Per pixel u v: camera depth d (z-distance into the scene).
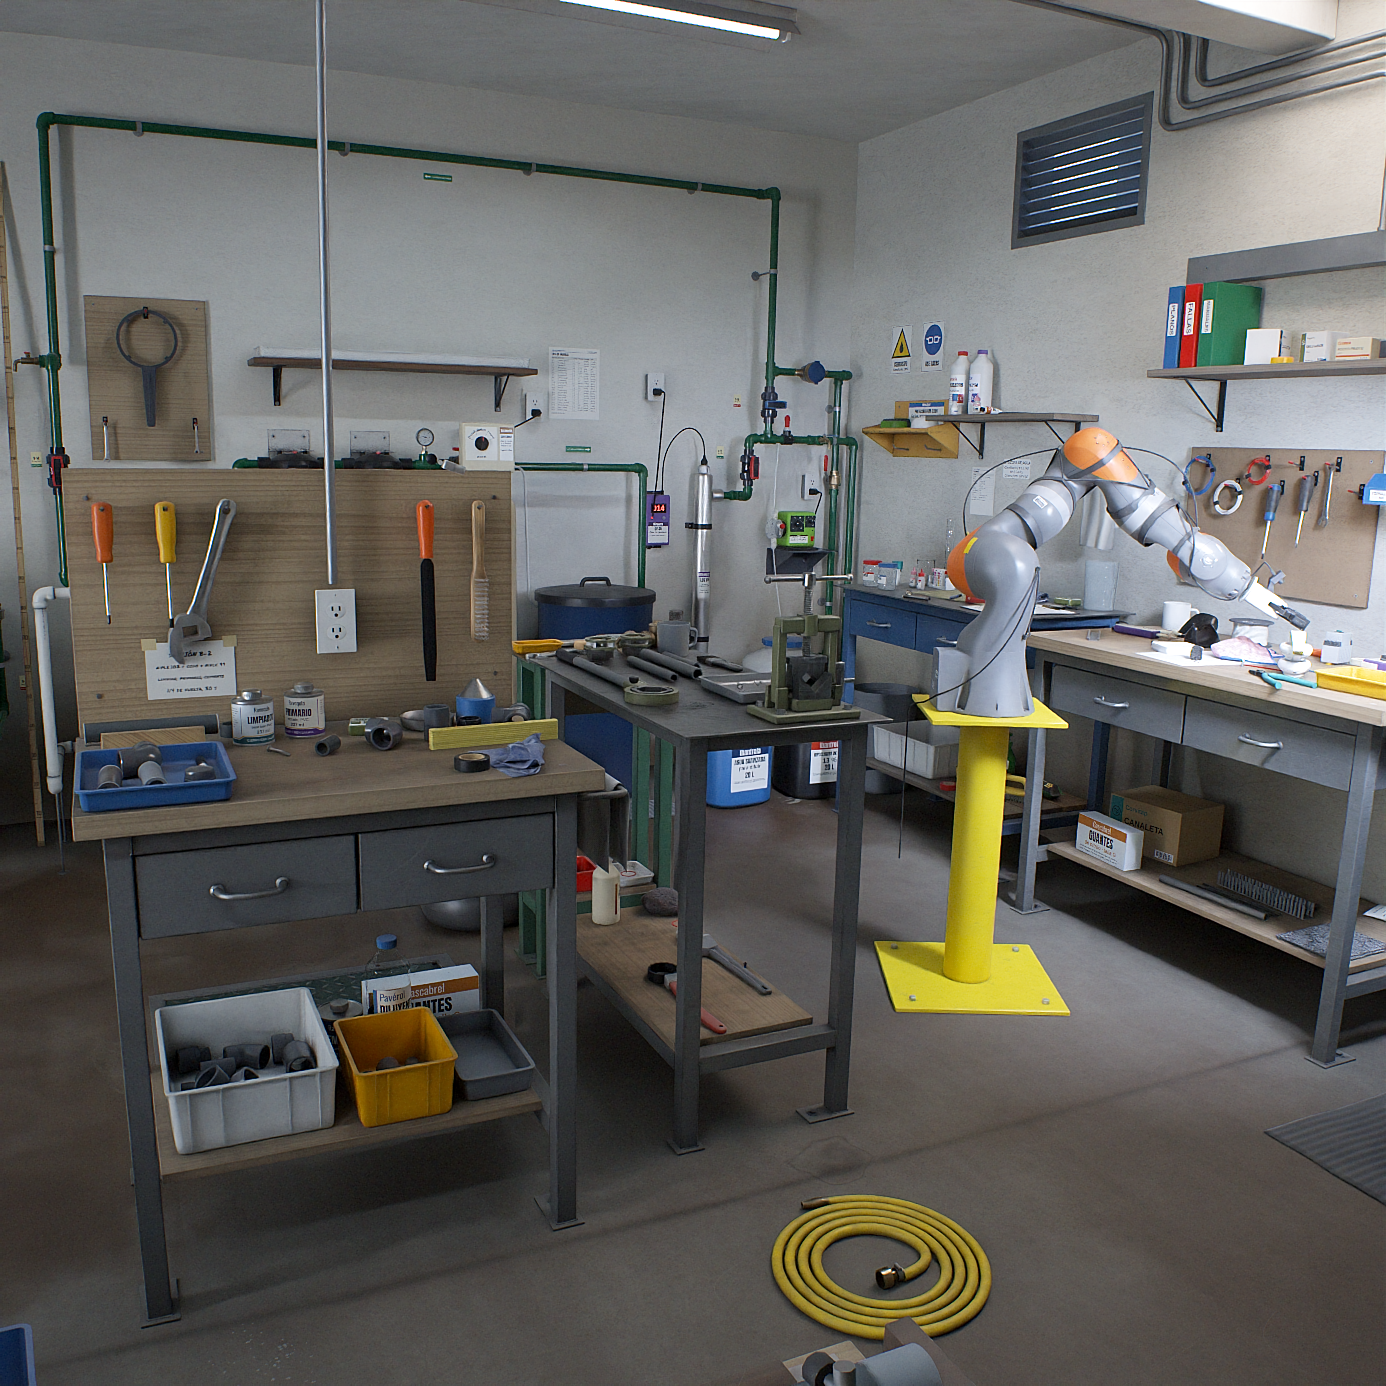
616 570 5.250
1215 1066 2.855
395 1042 2.333
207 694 2.219
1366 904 3.312
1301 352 3.297
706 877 4.082
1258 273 3.467
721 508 5.404
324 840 1.907
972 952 3.249
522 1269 2.097
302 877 1.903
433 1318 1.968
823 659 2.437
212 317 4.399
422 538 2.288
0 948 3.352
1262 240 3.538
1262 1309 2.016
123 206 4.208
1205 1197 2.336
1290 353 3.485
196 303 4.351
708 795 4.864
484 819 2.020
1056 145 4.285
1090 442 3.146
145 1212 1.893
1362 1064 2.867
